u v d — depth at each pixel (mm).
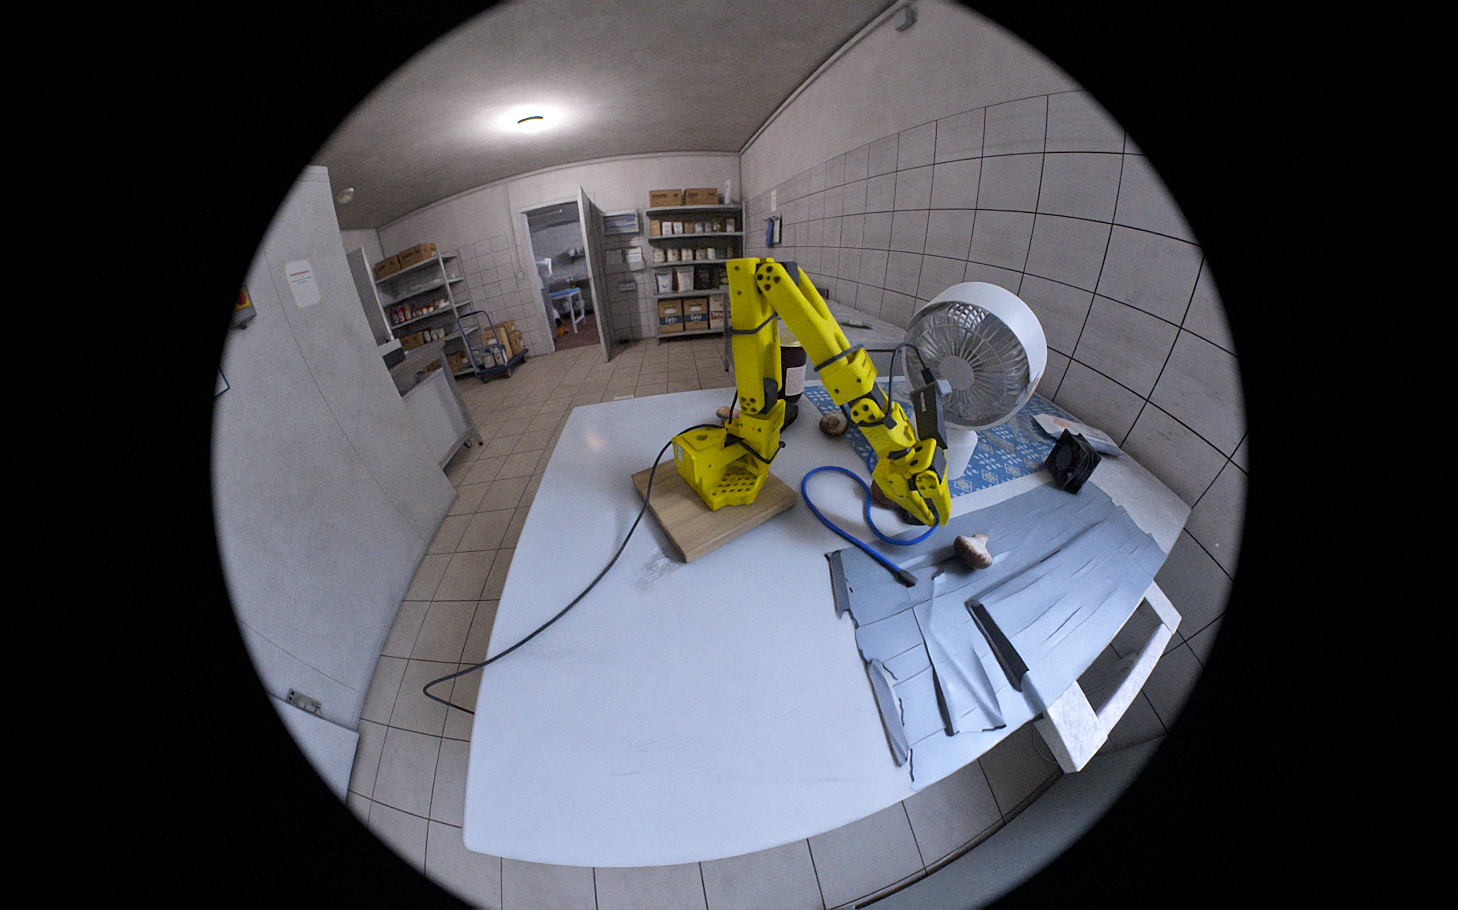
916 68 595
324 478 684
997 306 251
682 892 368
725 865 435
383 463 1029
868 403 237
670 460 417
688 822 128
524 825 109
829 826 122
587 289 6507
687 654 232
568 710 186
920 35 471
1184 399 285
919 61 561
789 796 142
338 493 749
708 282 3720
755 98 1552
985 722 156
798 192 1892
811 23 676
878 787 138
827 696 199
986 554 253
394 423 1118
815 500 377
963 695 179
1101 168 283
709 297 3723
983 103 474
